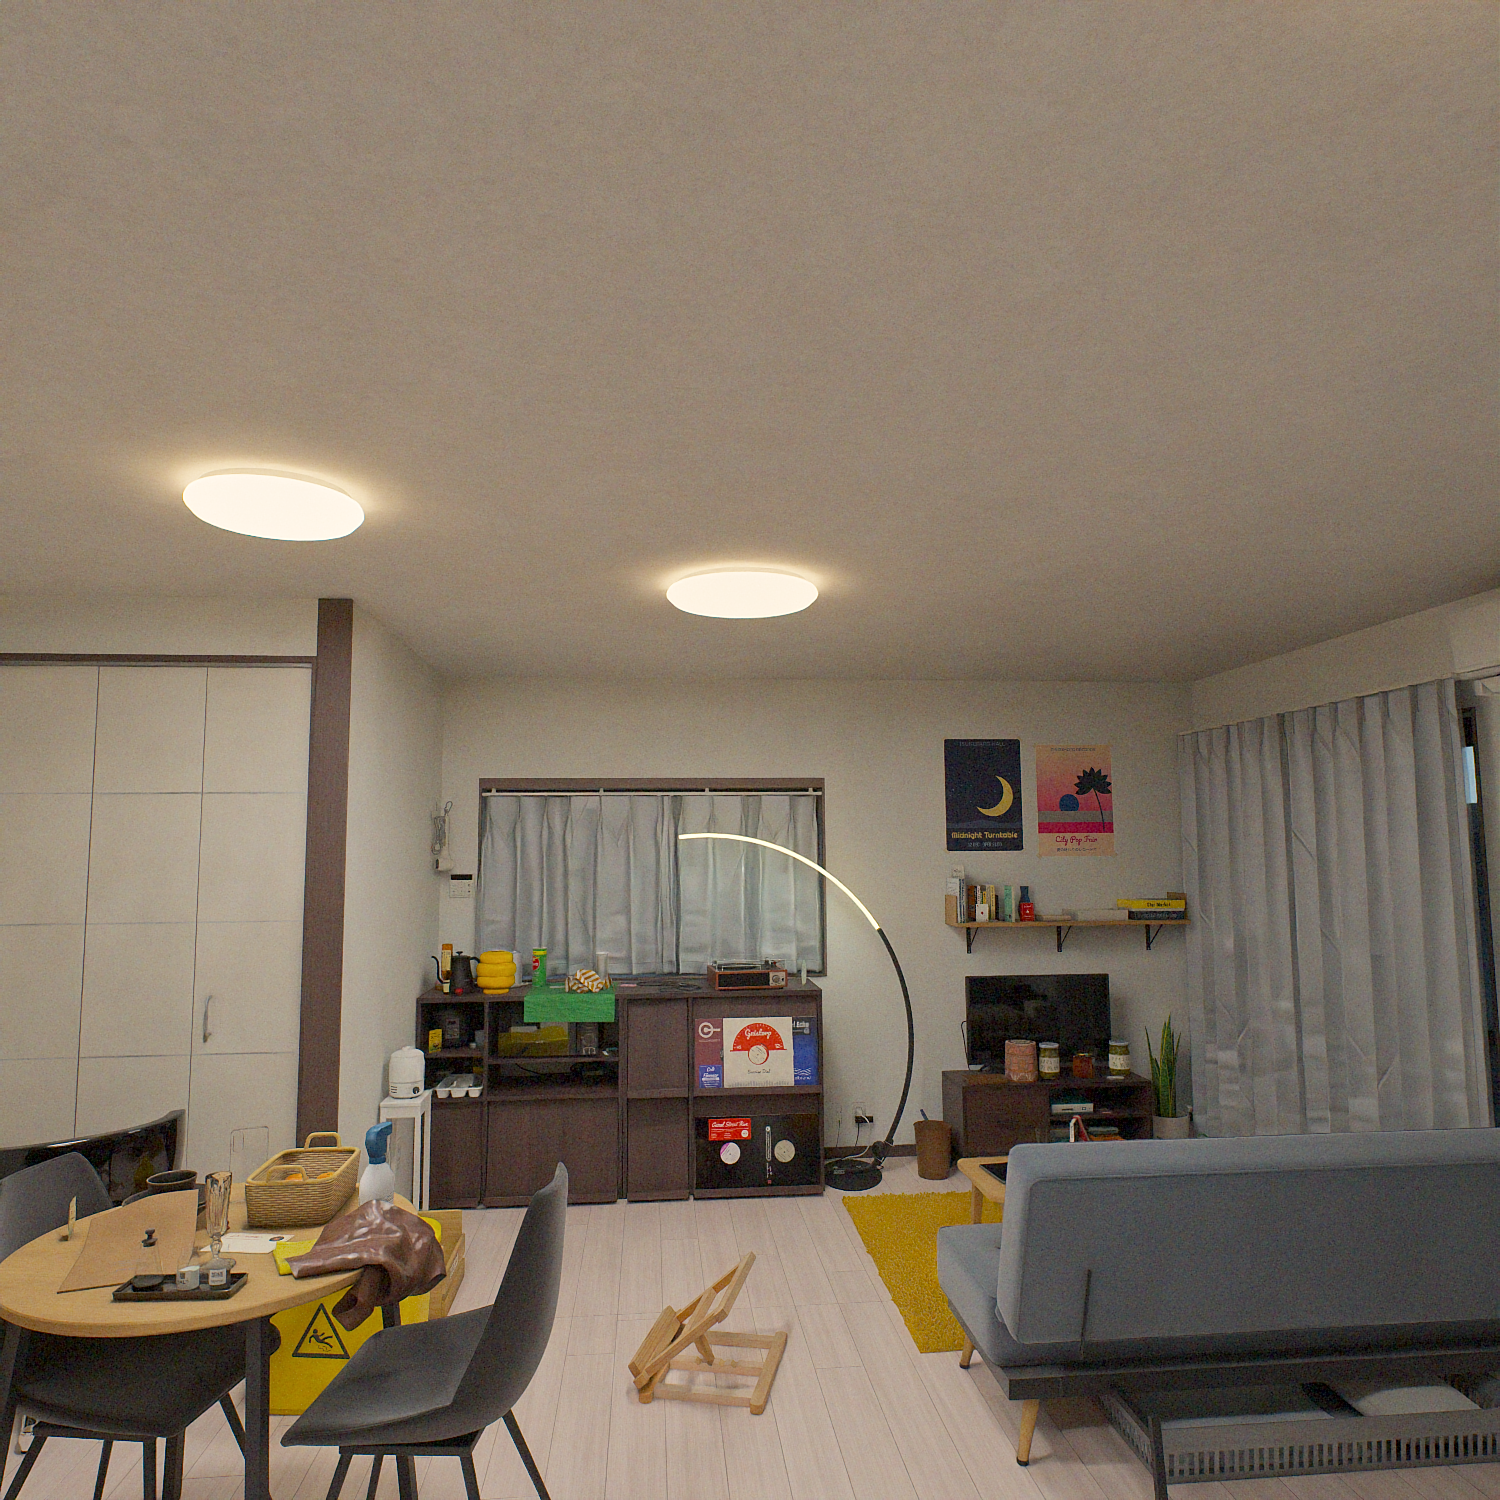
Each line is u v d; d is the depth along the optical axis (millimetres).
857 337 1781
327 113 1230
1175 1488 2509
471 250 1514
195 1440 2746
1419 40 1131
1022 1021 5147
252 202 1398
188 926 3472
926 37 1122
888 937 5312
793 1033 4769
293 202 1398
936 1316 3400
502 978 4703
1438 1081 3615
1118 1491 2499
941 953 5330
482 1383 1952
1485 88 1204
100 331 1741
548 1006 4646
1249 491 2575
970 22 1102
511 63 1154
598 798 5250
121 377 1910
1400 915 3813
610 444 2244
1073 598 3679
